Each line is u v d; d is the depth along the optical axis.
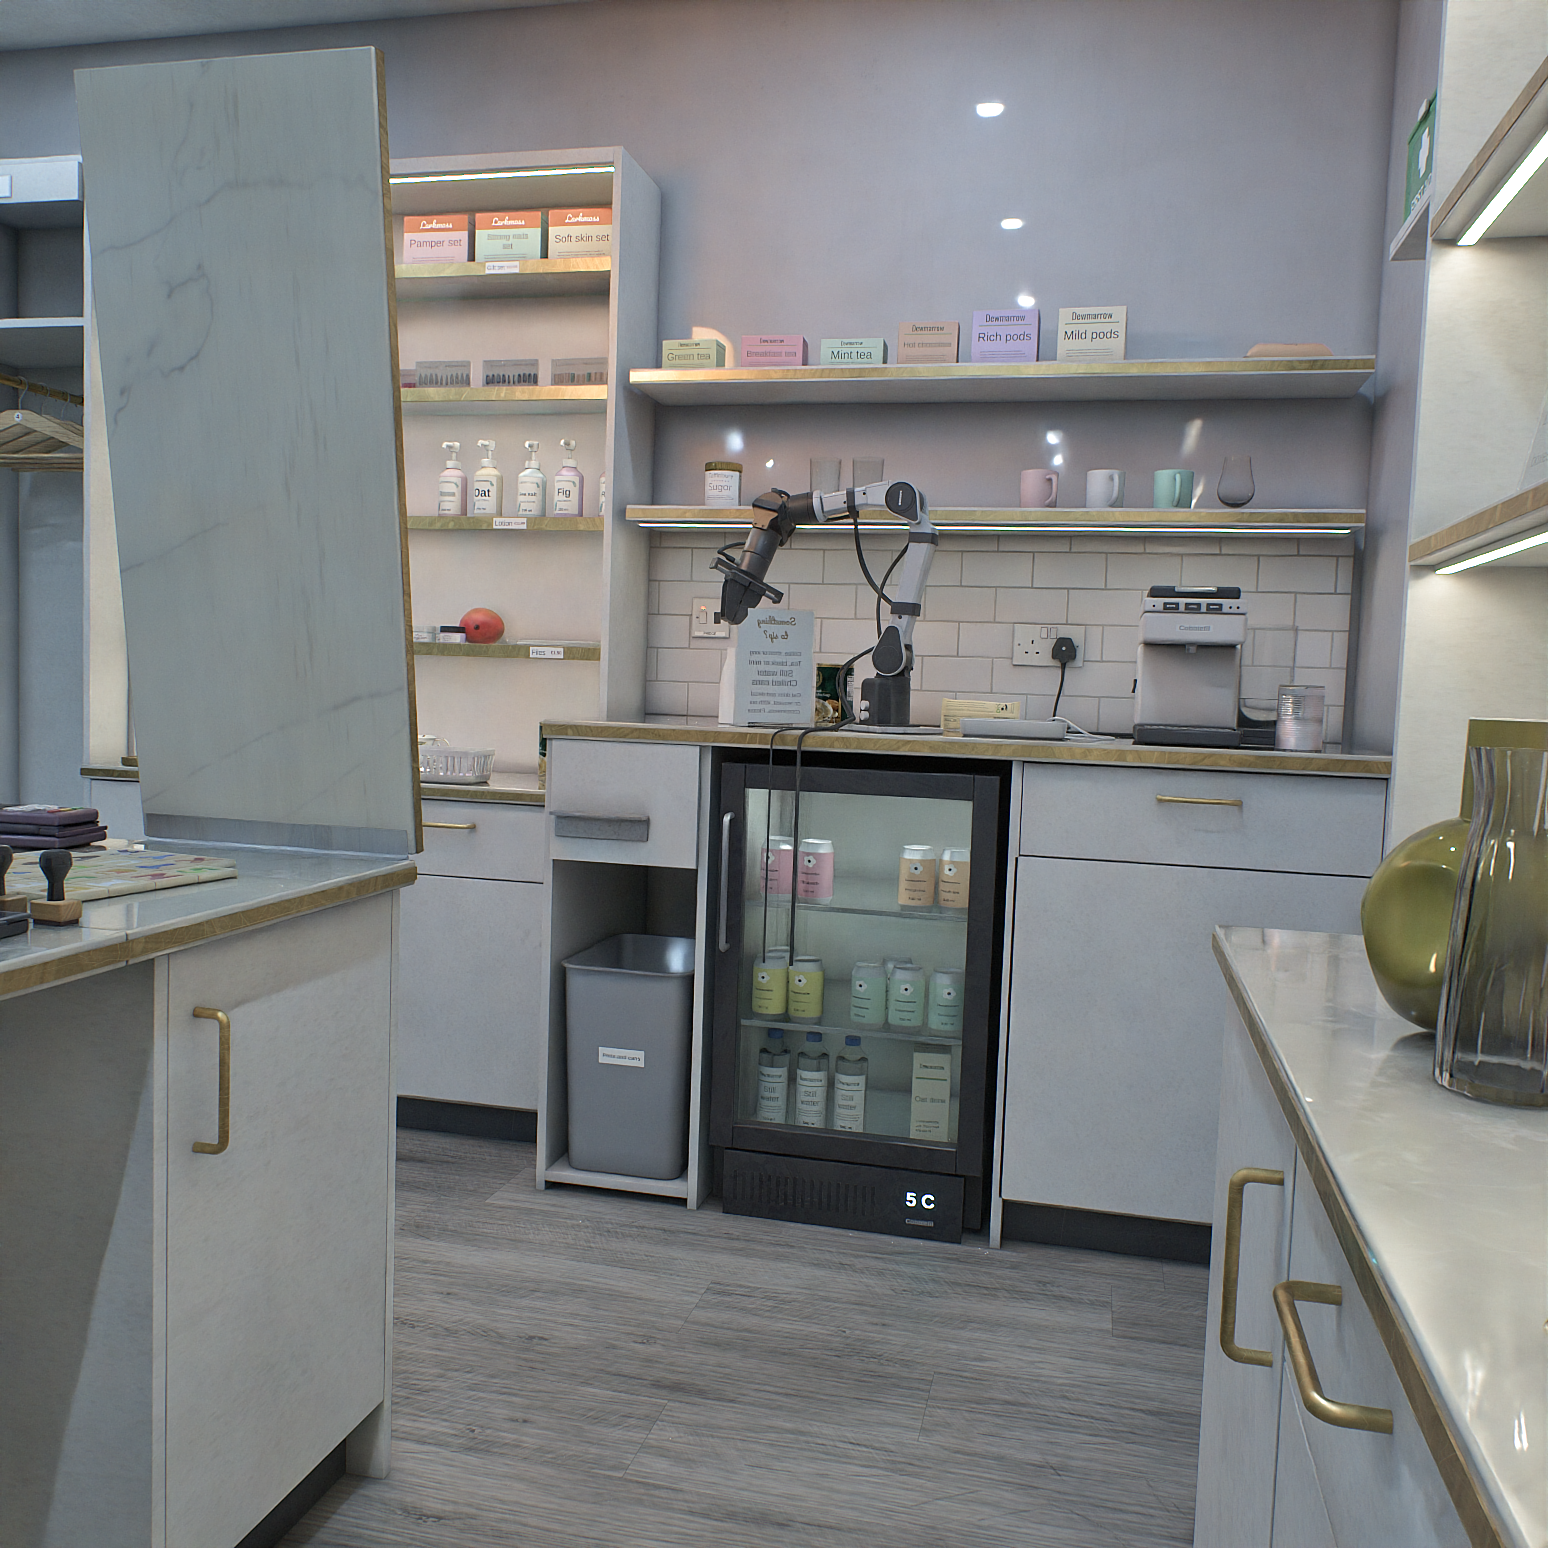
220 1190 1.326
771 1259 2.350
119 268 1.577
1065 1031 2.377
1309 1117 0.758
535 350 3.128
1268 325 2.775
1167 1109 2.345
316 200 1.505
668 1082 2.571
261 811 1.676
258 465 1.585
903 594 2.475
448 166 2.888
